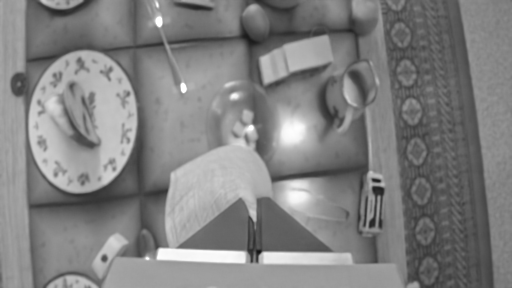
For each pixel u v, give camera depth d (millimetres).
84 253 545
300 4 612
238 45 595
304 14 611
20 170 542
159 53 581
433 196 1203
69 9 551
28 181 543
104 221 552
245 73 593
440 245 1193
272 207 140
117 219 554
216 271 92
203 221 171
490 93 1269
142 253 549
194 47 587
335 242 587
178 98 578
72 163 545
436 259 1188
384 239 596
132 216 557
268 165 585
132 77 573
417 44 1240
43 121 542
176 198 240
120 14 579
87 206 551
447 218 1203
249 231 130
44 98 543
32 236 537
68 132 458
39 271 534
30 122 534
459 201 1213
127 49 579
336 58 611
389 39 1229
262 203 142
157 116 573
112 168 545
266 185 309
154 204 562
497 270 1219
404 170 1199
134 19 583
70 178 539
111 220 553
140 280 89
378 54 620
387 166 606
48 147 541
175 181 349
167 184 567
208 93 584
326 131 600
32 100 536
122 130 555
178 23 588
